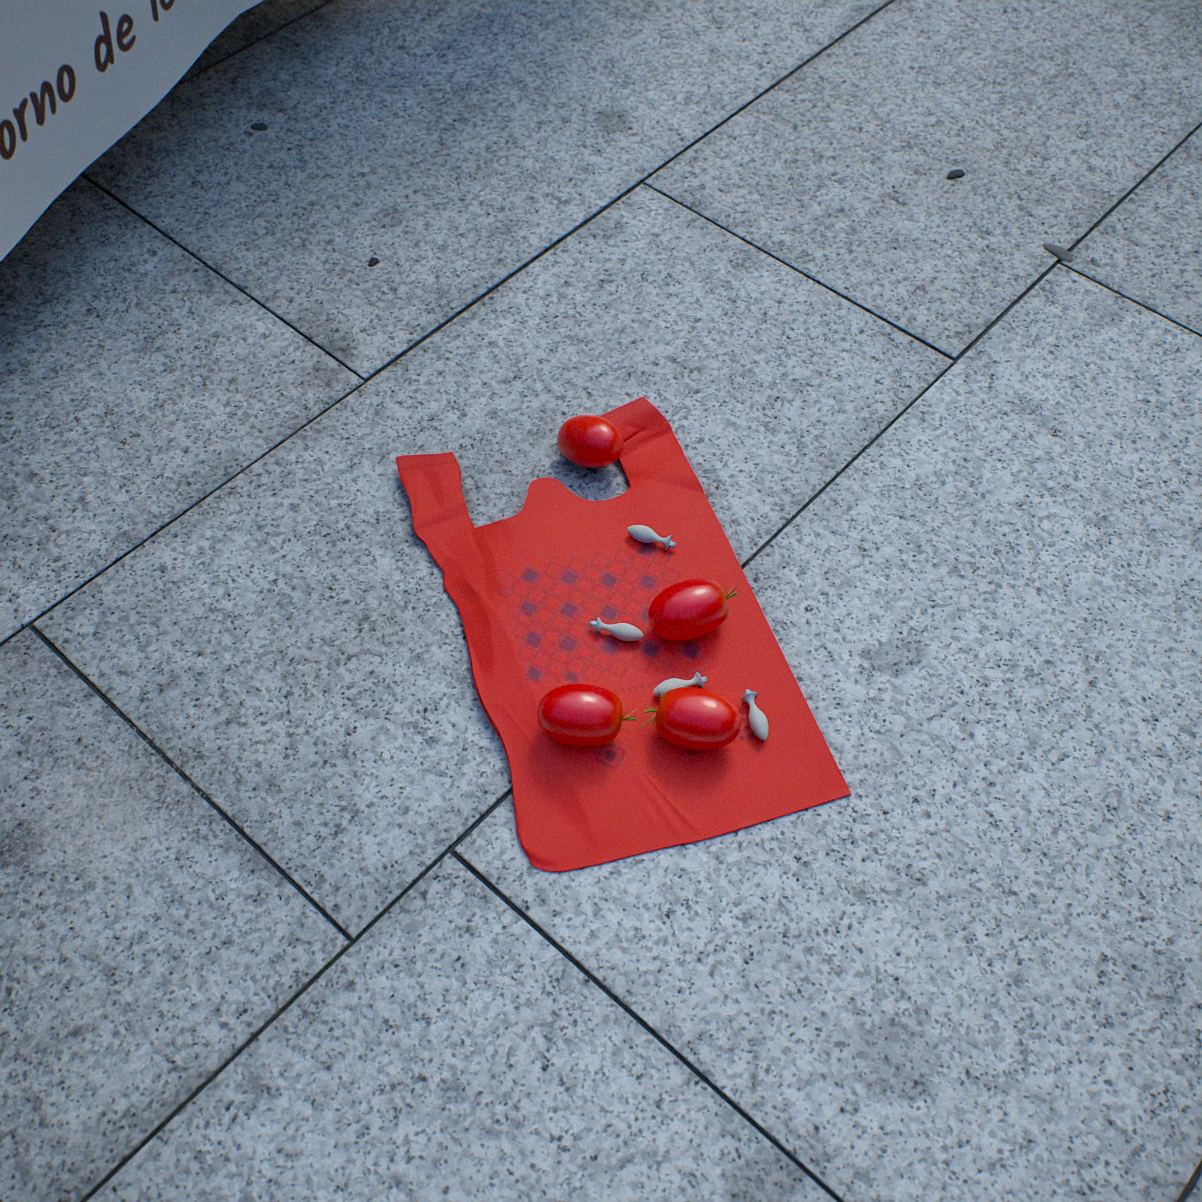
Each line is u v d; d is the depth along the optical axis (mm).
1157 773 1114
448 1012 995
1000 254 1499
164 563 1243
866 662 1178
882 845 1075
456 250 1501
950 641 1191
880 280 1474
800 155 1605
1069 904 1046
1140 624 1202
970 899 1048
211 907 1044
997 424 1346
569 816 1084
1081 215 1539
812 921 1037
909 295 1459
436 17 1777
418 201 1552
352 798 1101
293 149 1609
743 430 1342
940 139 1623
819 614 1208
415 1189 923
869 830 1083
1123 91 1681
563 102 1666
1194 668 1174
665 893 1051
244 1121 950
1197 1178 932
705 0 1801
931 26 1767
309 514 1278
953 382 1380
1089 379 1383
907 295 1459
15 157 1278
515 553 1226
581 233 1520
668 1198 920
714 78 1696
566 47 1736
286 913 1041
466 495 1292
